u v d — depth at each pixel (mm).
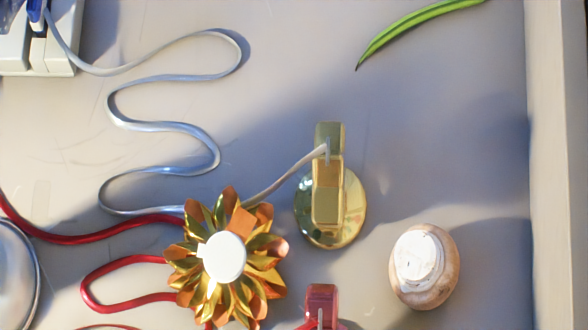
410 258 749
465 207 798
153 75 845
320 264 789
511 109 821
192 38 853
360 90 832
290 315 778
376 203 802
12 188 820
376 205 802
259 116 829
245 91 836
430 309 759
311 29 851
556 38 693
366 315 775
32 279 787
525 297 774
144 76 845
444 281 747
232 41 847
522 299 773
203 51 849
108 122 834
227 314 752
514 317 769
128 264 796
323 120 825
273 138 823
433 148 814
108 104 839
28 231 806
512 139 813
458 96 826
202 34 854
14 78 850
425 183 805
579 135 659
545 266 718
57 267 798
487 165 807
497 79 829
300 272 788
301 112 828
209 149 822
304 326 695
